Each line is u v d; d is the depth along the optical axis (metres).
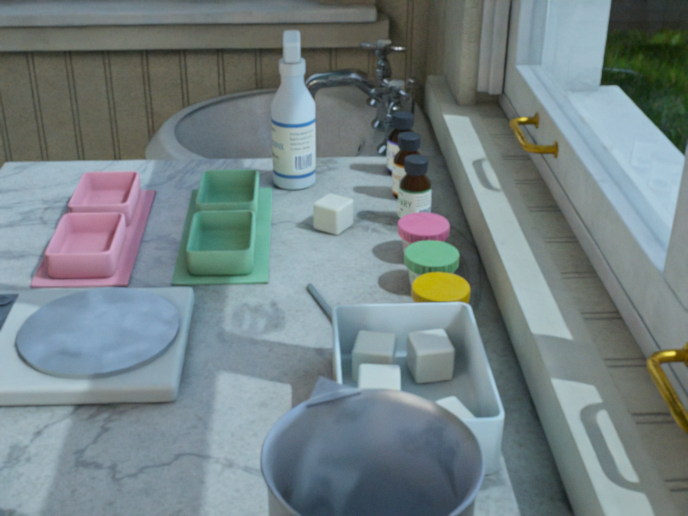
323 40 1.538
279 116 1.020
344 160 1.136
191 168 1.113
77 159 1.666
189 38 1.527
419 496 0.537
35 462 0.656
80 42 1.521
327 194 0.979
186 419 0.699
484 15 1.102
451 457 0.503
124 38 1.522
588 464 0.582
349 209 0.966
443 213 1.008
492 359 0.769
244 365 0.760
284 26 1.524
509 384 0.739
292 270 0.898
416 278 0.814
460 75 1.144
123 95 1.614
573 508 0.608
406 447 0.526
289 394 0.727
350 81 1.365
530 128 1.010
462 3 1.115
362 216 1.001
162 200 1.035
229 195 1.032
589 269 0.800
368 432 0.526
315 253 0.928
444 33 1.398
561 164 0.893
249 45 1.537
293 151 1.034
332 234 0.964
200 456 0.663
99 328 0.766
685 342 0.609
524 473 0.648
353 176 1.094
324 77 1.362
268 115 1.557
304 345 0.786
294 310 0.835
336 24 1.527
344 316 0.751
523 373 0.742
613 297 0.750
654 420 0.620
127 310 0.790
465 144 1.049
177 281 0.873
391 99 1.375
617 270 0.739
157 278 0.884
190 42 1.530
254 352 0.777
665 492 0.560
